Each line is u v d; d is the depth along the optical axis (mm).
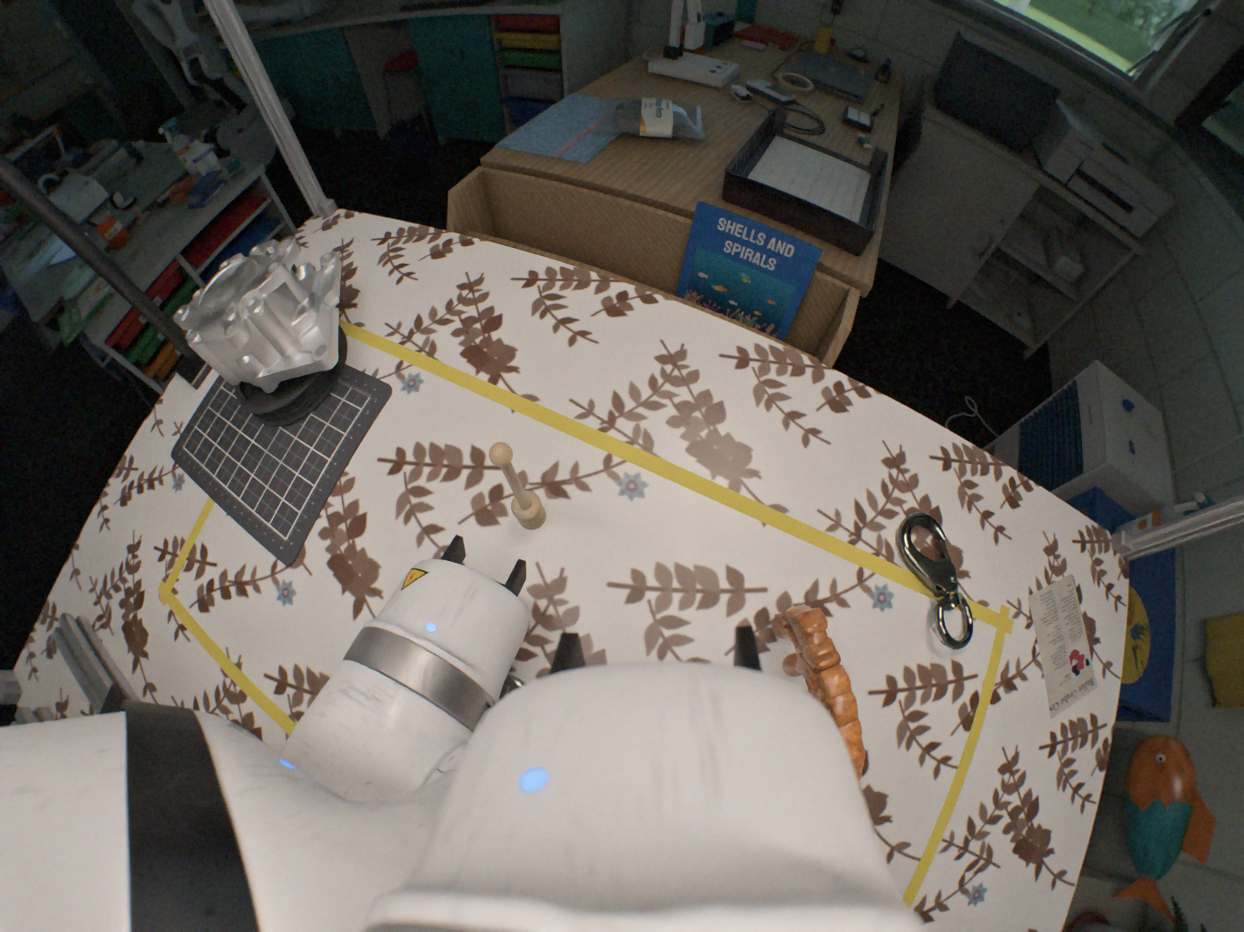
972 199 1167
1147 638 524
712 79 896
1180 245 749
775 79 980
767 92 888
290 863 58
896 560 325
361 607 300
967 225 1259
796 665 268
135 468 330
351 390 366
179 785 57
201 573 297
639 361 385
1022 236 1287
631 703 68
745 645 100
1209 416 611
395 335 393
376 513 328
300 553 312
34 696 221
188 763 65
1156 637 524
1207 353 638
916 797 252
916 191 1274
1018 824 232
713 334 398
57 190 889
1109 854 454
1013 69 763
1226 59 509
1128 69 754
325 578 306
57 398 1366
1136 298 940
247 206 1037
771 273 687
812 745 62
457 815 54
